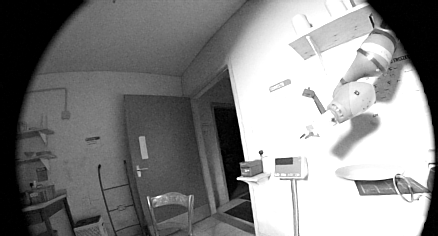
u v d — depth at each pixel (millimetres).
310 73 842
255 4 990
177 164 2012
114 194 1652
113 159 1680
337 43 629
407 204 216
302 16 637
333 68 716
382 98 540
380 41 271
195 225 2065
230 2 1047
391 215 216
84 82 1410
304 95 506
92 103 1502
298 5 731
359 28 465
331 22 469
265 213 1396
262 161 1330
